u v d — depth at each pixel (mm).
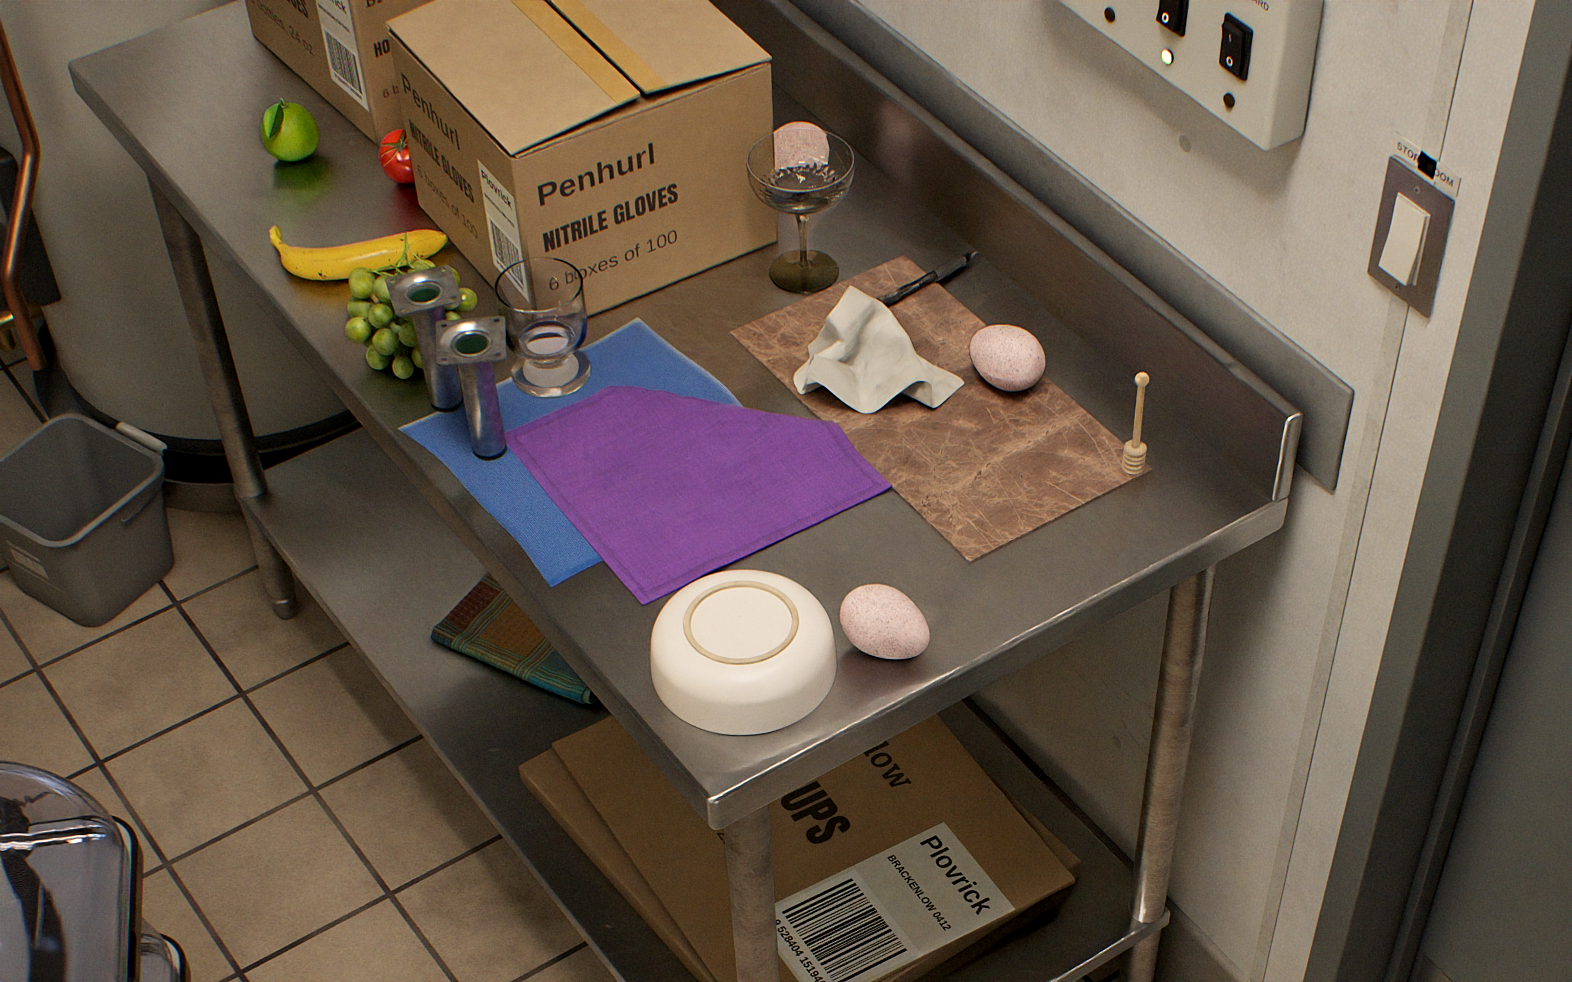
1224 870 2619
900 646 1966
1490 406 1879
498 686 2825
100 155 2910
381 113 2407
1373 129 1835
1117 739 2678
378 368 2210
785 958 2541
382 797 3024
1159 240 2138
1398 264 1869
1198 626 2250
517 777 2739
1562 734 2176
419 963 2865
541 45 2169
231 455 2964
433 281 2105
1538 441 1969
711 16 2216
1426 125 1781
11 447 3420
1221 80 1886
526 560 2065
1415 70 1764
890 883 2606
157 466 3132
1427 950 2549
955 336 2257
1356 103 1837
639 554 2069
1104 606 2062
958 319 2273
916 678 1987
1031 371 2170
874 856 2629
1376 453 2031
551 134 2092
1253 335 2088
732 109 2193
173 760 3056
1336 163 1892
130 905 2586
